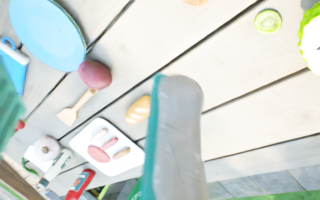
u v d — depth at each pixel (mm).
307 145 1026
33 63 874
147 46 630
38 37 754
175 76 72
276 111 597
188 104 67
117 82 760
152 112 66
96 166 1158
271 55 517
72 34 687
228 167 1321
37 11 687
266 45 508
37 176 1664
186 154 60
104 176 1231
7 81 77
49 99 983
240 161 1253
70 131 1127
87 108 915
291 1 442
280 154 1116
